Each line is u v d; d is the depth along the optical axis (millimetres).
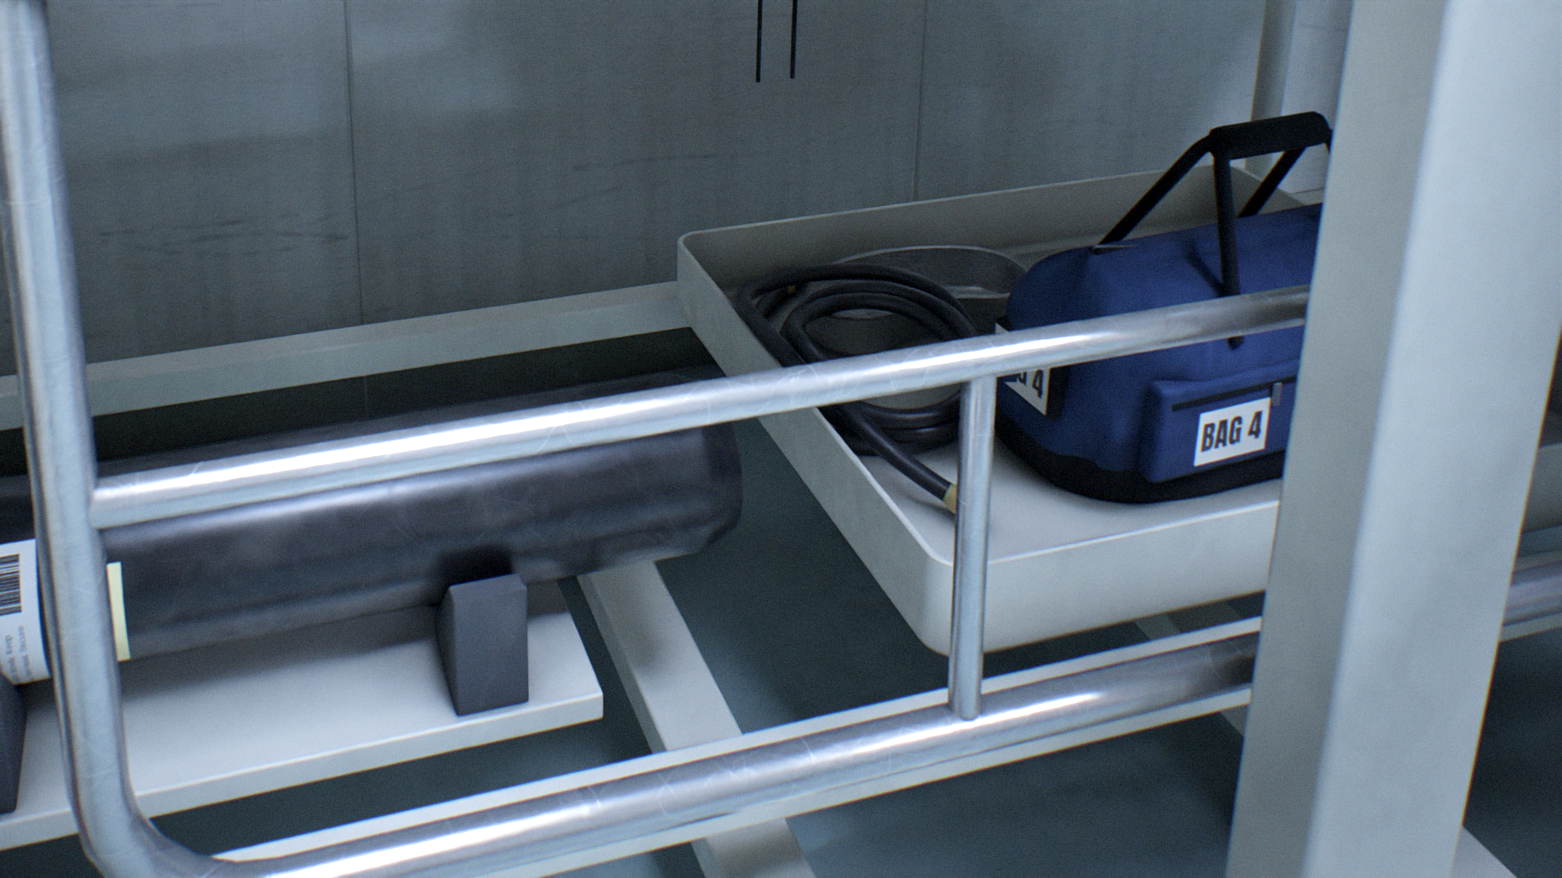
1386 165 509
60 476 465
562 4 1350
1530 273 520
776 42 1421
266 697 759
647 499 771
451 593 731
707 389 531
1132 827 935
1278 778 589
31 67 436
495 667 741
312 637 802
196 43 1268
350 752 725
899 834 933
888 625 1121
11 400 1053
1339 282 535
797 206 1478
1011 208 1229
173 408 1354
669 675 920
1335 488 545
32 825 688
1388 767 572
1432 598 552
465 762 996
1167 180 921
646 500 771
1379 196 513
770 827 806
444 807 688
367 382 1401
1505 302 520
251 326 1353
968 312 1093
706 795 563
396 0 1306
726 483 787
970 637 585
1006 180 1539
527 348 1156
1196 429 867
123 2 1242
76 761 489
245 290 1342
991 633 772
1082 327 571
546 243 1412
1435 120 489
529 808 553
